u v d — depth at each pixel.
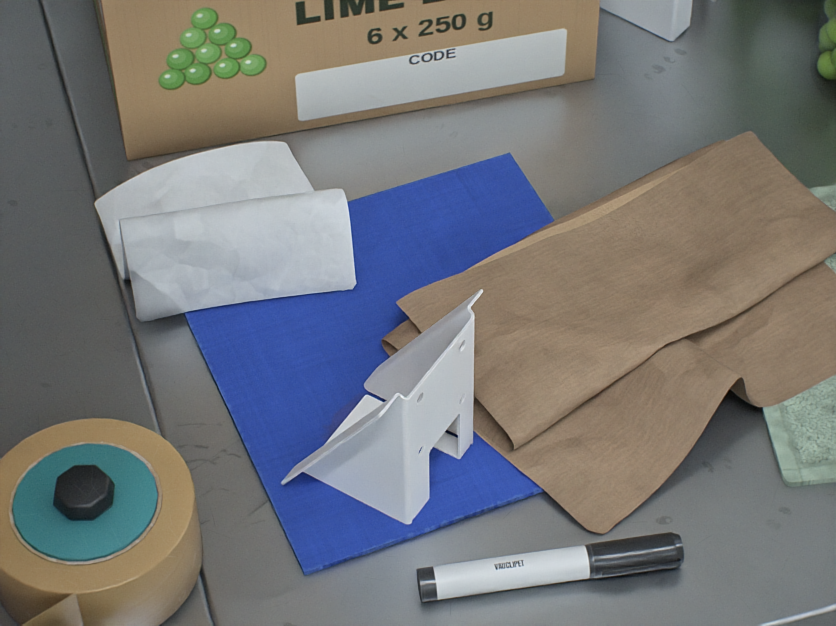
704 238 1.159
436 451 1.077
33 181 1.224
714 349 1.124
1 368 1.124
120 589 0.966
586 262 1.143
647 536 1.023
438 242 1.181
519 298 1.117
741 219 1.163
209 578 1.028
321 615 1.012
